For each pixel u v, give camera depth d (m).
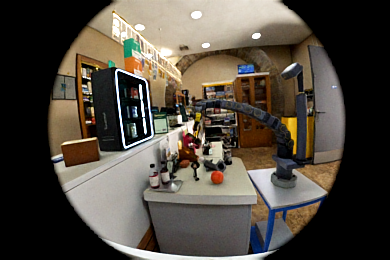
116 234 0.550
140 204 0.792
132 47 0.959
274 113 3.984
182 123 2.110
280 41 3.408
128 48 0.961
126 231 0.625
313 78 2.108
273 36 3.145
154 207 0.799
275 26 2.673
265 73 3.550
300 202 0.592
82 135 1.991
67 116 1.733
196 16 2.325
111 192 0.580
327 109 2.123
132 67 0.971
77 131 1.898
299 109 0.644
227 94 4.331
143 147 0.896
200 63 4.593
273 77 3.825
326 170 1.973
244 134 3.855
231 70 4.451
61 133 1.617
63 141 1.640
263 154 3.225
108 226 0.517
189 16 2.312
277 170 0.795
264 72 3.552
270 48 4.144
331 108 2.104
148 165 0.939
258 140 3.815
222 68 4.492
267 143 3.774
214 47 3.744
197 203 0.722
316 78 2.099
